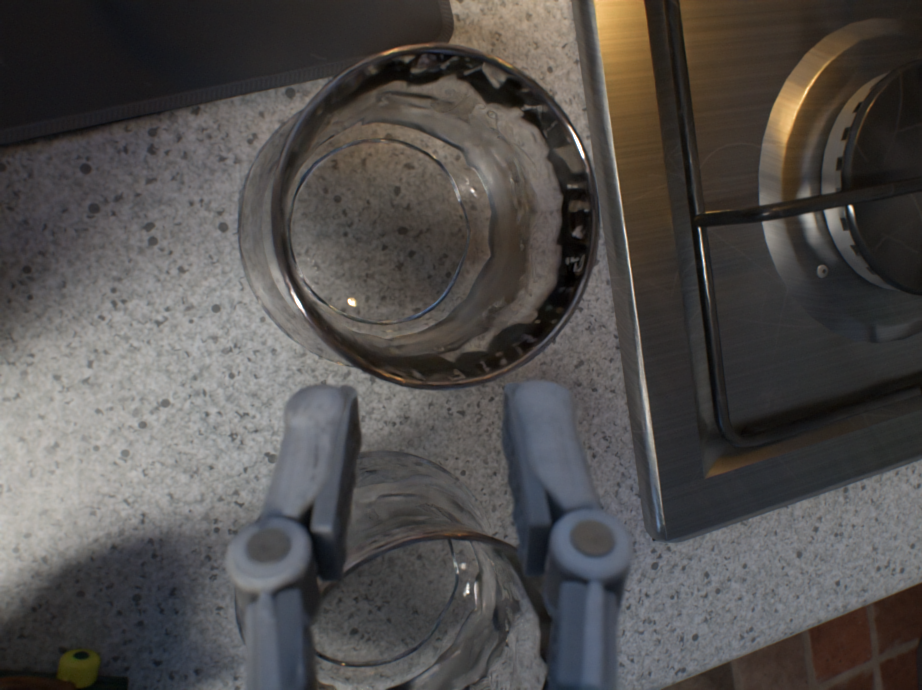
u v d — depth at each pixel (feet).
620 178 0.940
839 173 0.994
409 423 0.906
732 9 0.991
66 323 0.777
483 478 0.944
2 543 0.775
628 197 0.946
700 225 0.960
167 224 0.800
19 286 0.760
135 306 0.797
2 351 0.760
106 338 0.791
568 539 0.384
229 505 0.846
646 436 0.990
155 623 0.831
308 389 0.473
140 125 0.784
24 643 0.790
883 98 0.982
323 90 0.579
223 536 0.847
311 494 0.407
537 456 0.429
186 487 0.830
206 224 0.813
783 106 1.023
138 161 0.786
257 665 0.339
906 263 1.017
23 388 0.770
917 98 0.997
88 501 0.799
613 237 0.955
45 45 0.740
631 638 1.036
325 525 0.394
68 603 0.801
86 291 0.781
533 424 0.448
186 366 0.819
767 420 1.067
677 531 1.014
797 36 1.028
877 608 5.221
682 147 0.956
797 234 1.036
